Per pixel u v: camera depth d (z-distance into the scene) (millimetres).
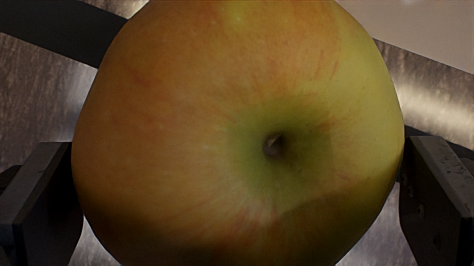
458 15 175
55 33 176
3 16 175
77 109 178
